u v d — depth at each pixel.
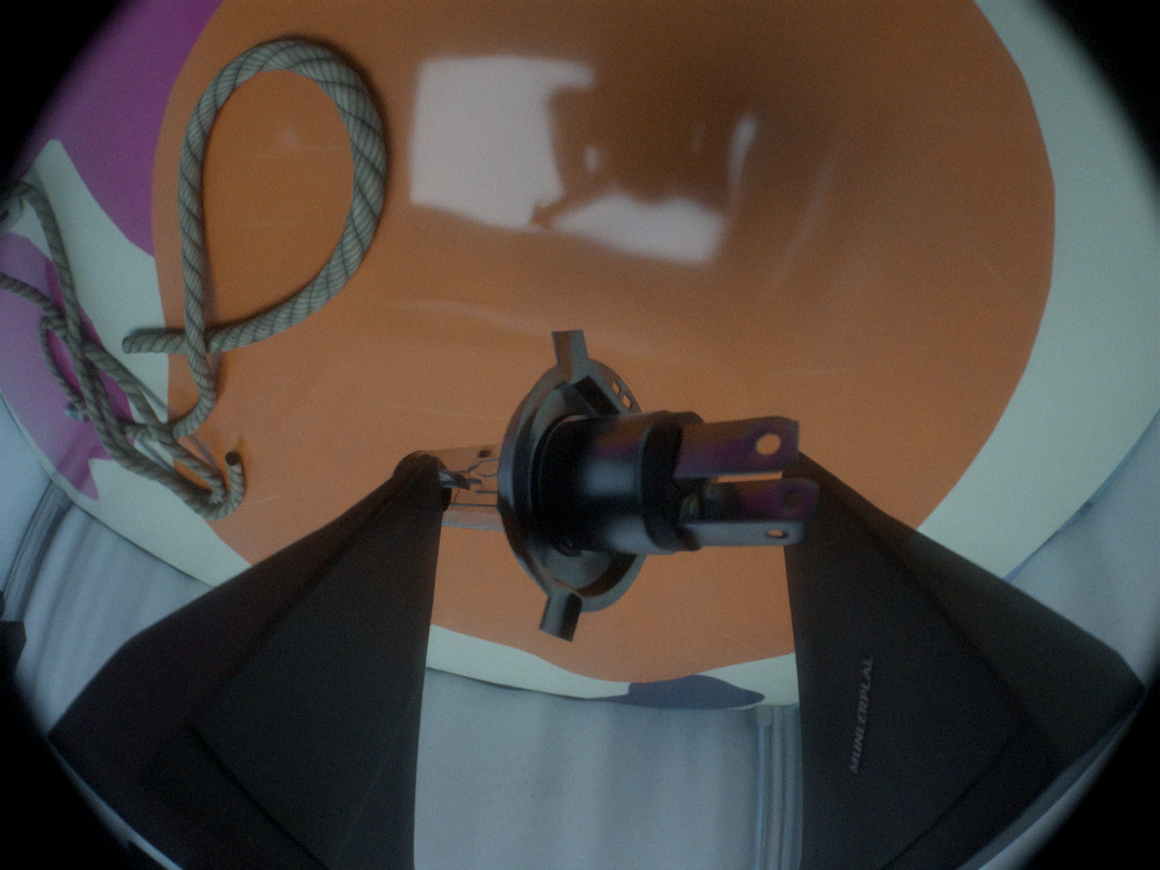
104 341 0.203
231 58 0.100
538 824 0.436
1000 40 0.068
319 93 0.116
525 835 0.419
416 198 0.144
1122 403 0.150
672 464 0.066
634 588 0.313
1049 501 0.217
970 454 0.197
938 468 0.207
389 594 0.069
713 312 0.165
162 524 0.396
